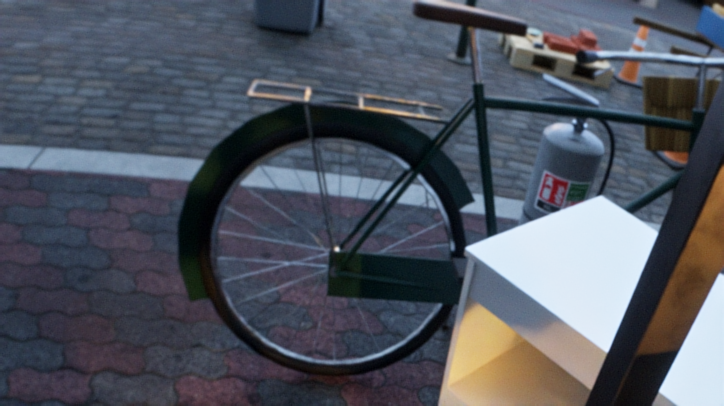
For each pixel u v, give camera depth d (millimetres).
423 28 4368
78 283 1639
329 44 3605
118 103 2419
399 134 1359
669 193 3399
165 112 2477
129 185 2032
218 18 3480
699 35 4176
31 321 1490
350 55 3541
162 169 2158
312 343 1768
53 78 2433
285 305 1844
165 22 3234
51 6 3036
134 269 1752
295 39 3523
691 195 297
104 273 1699
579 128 1817
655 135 1677
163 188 2077
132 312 1632
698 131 1554
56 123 2187
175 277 1782
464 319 1002
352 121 1307
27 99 2252
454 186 1477
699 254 308
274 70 3088
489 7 5477
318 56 3394
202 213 1314
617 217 1138
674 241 311
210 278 1406
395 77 3476
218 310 1460
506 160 3060
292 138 1275
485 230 2500
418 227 2371
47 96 2308
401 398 1727
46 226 1762
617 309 916
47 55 2586
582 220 1086
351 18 4107
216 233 1356
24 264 1619
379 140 1338
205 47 3088
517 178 2947
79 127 2214
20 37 2650
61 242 1730
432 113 3230
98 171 2037
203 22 3359
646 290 338
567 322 854
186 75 2785
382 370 1781
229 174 1275
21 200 1806
